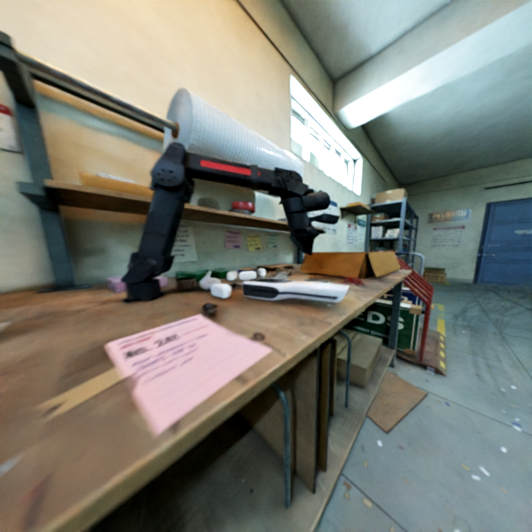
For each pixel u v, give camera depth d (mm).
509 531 404
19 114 413
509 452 561
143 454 90
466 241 3321
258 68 943
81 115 517
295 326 241
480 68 1391
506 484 485
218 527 344
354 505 447
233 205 748
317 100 1360
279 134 1103
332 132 1674
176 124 532
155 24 618
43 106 469
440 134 2188
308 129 1487
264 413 481
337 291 295
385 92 1331
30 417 111
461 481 492
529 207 2821
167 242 367
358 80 1377
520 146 2455
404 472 513
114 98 432
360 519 424
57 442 96
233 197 911
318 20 1094
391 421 659
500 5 903
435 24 1064
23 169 456
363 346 824
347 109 1490
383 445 584
